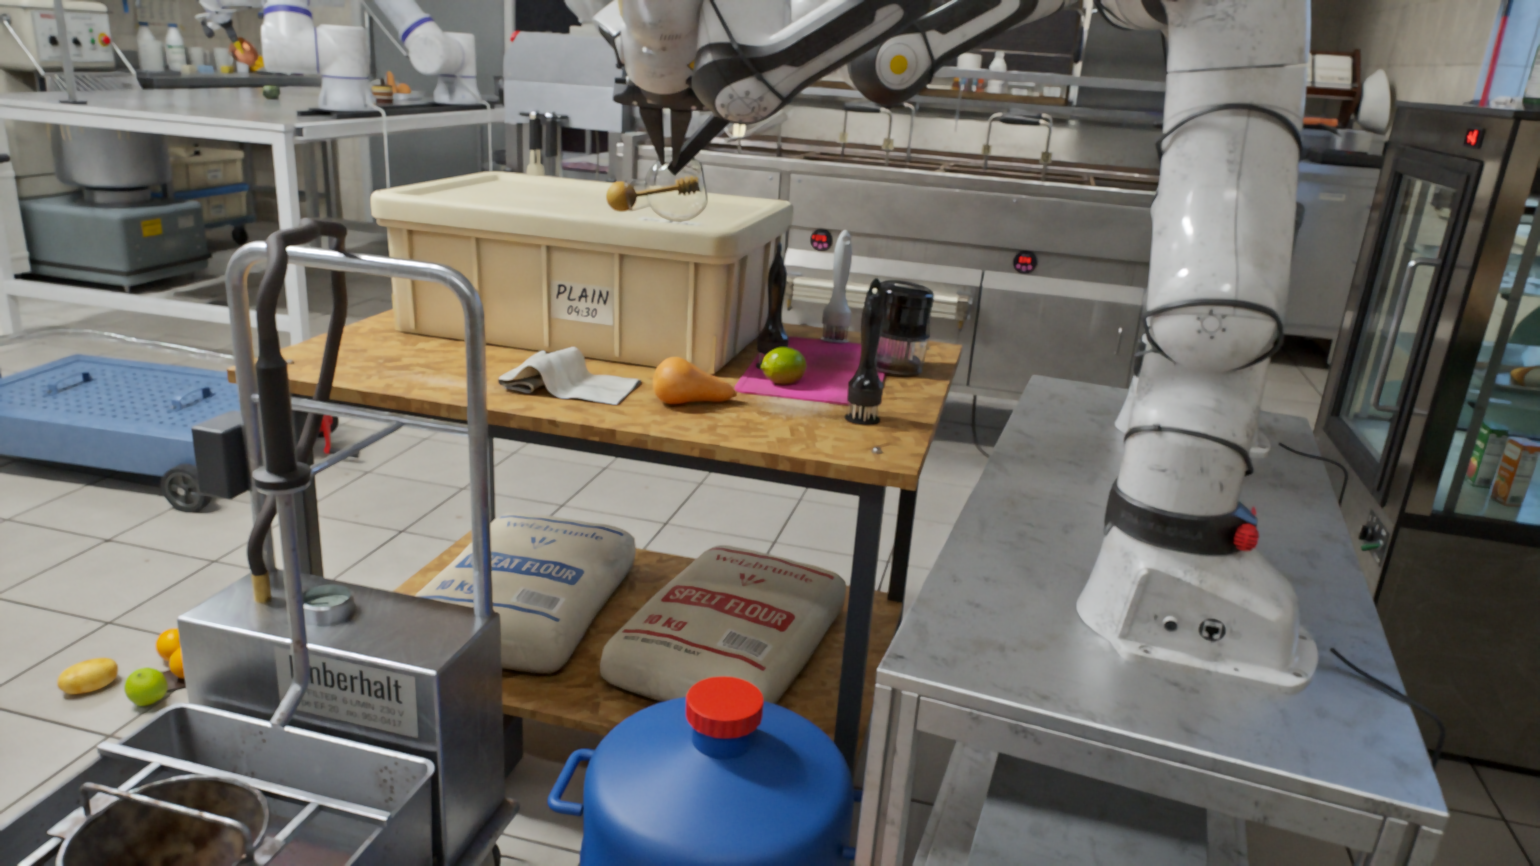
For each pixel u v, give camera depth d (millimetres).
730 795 1163
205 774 1252
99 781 1285
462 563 1872
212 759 1408
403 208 1646
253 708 1382
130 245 4578
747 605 1782
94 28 4644
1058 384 1847
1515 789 1962
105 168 4520
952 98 3765
